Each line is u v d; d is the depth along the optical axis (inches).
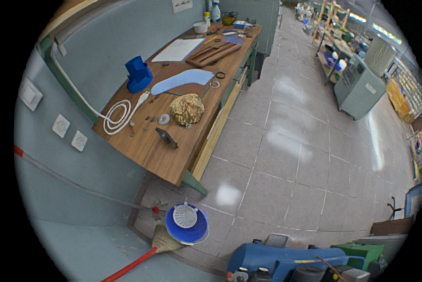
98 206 20.93
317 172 45.13
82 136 15.04
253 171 46.78
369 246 13.03
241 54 24.77
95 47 11.66
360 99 42.32
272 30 40.72
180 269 23.61
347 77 46.09
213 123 44.40
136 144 16.04
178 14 26.48
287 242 33.13
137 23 17.27
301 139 51.86
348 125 55.23
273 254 21.81
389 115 63.68
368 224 27.67
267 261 19.90
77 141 13.94
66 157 12.06
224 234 37.18
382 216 25.81
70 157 13.11
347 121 56.50
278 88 64.90
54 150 9.04
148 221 38.09
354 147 48.90
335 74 64.67
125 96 20.48
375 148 47.37
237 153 49.85
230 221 39.28
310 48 98.16
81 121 14.94
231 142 51.79
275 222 38.20
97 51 12.59
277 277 15.80
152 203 41.41
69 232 8.21
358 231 28.08
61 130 9.85
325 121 56.03
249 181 45.26
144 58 25.59
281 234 34.91
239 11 37.44
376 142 49.30
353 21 213.85
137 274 12.85
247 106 59.21
